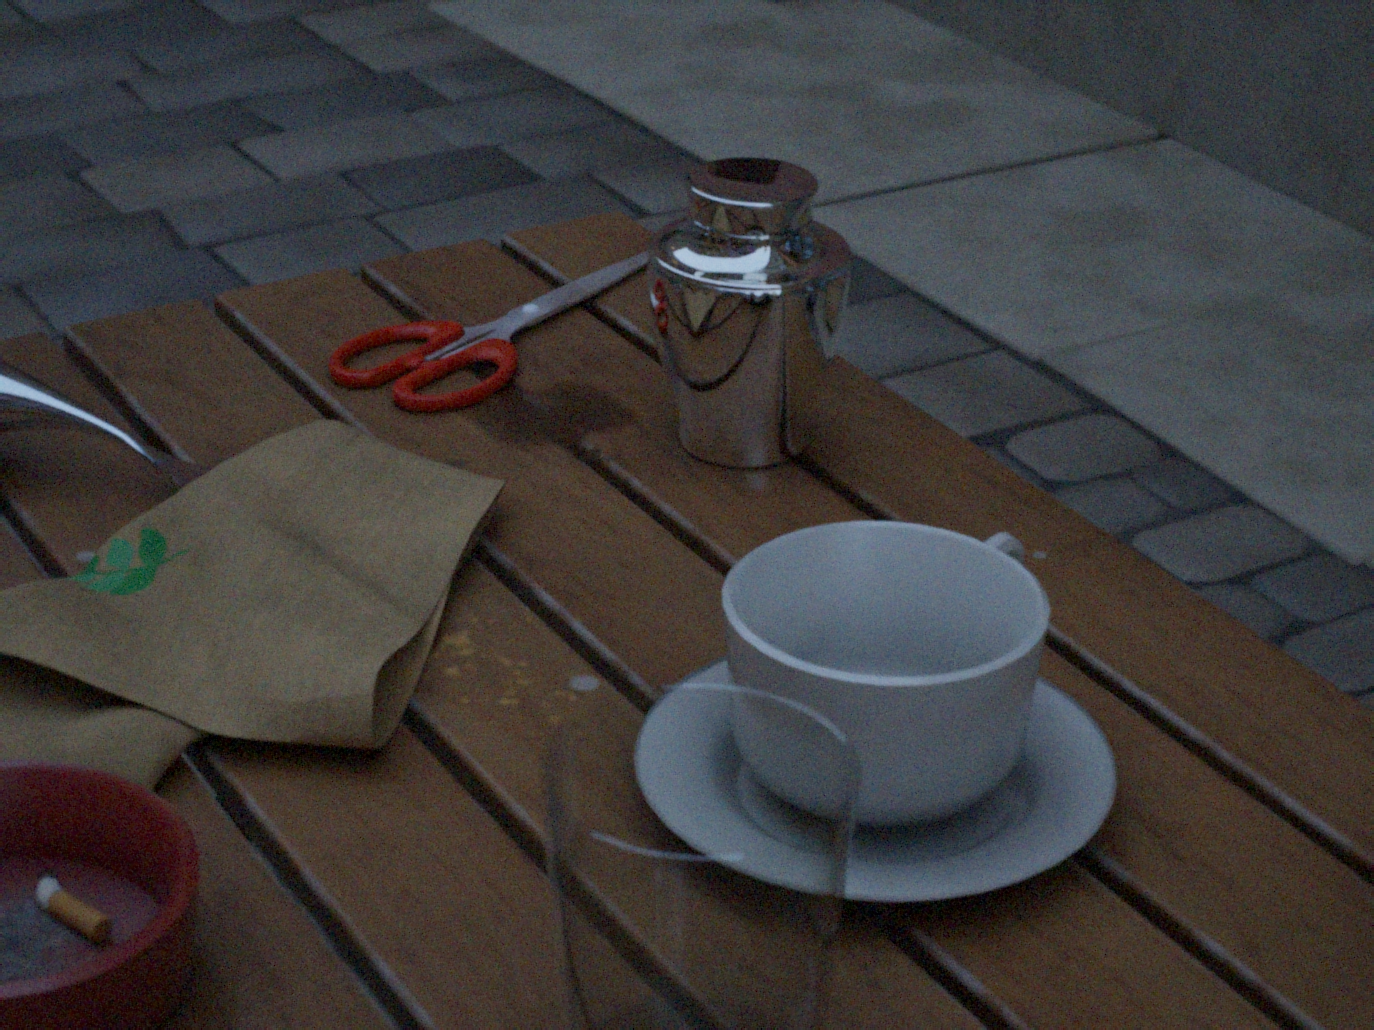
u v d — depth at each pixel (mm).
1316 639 2317
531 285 1126
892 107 3501
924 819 752
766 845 751
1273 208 3223
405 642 836
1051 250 3080
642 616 886
